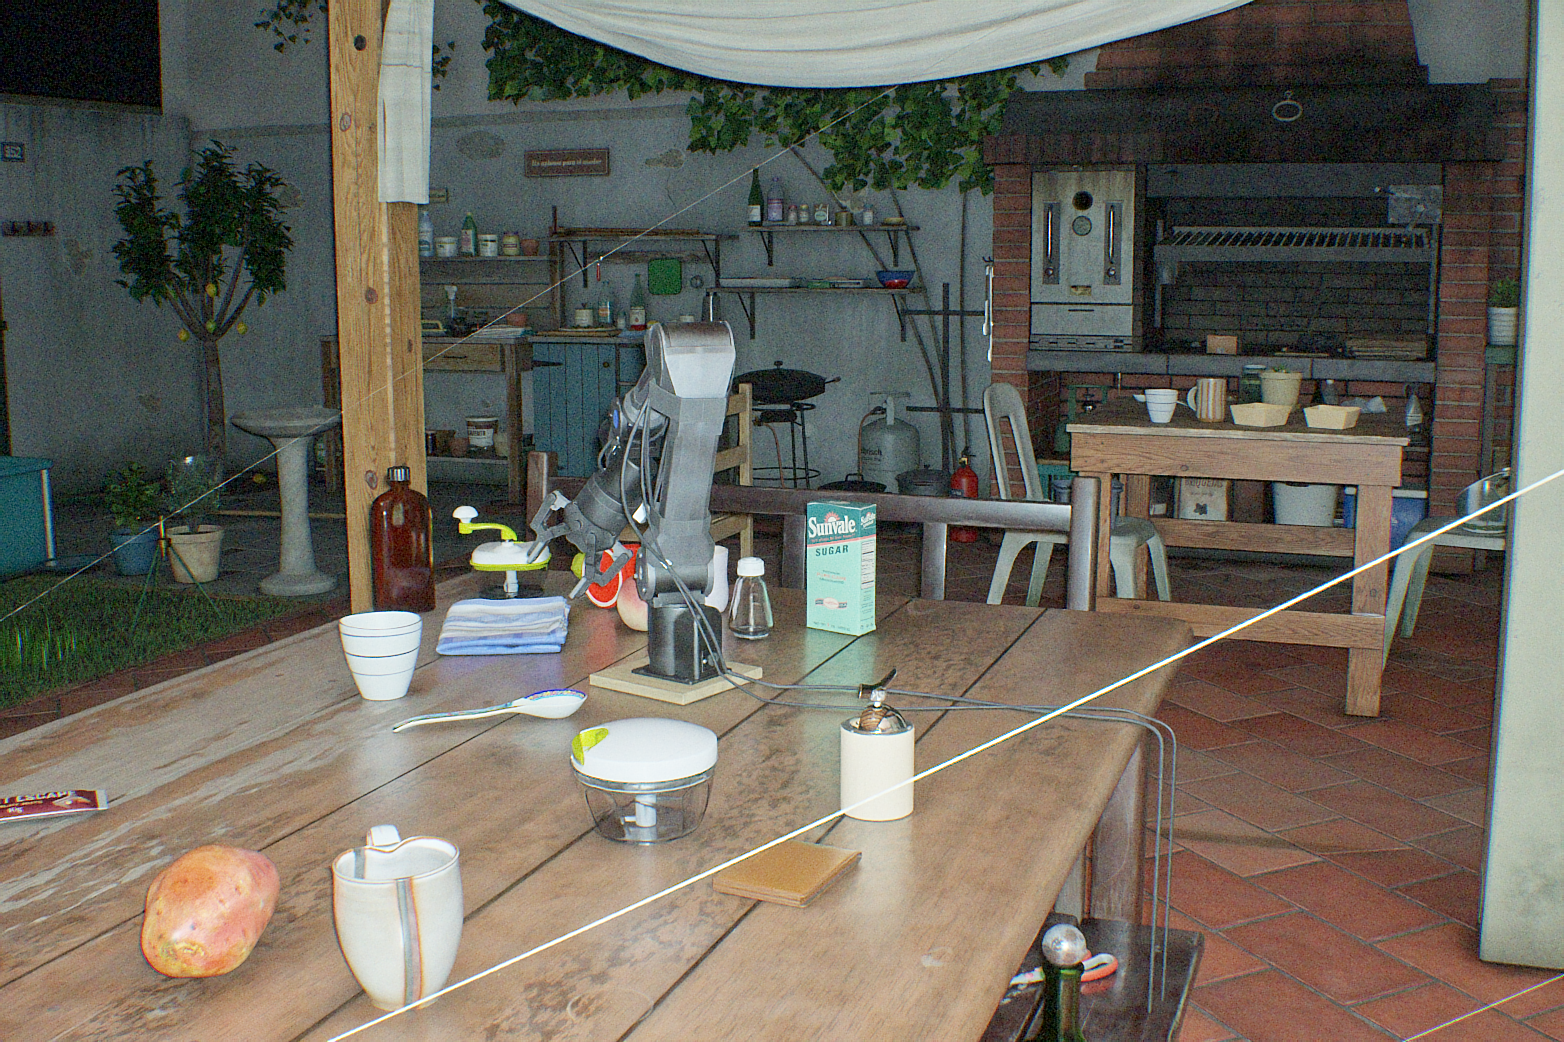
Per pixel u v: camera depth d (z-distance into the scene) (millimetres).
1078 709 1820
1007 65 3160
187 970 1094
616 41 3547
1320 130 6382
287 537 6154
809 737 1724
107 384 8827
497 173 8628
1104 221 6709
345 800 1527
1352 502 6500
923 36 3180
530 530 3082
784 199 8074
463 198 8725
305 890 1308
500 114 8563
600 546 2125
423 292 8867
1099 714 1800
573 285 8565
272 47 9021
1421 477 7062
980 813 1489
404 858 1145
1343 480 4374
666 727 1438
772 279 7878
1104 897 2244
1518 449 2778
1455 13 6838
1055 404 7502
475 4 8522
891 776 1466
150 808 1499
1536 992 2776
